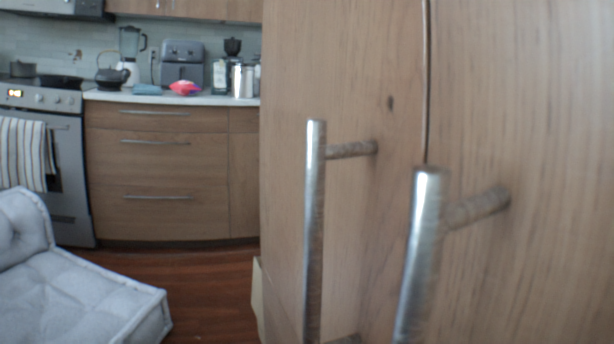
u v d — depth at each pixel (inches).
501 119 4.11
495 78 4.32
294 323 11.07
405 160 6.06
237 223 58.99
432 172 3.26
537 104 3.59
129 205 51.17
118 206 50.23
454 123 4.98
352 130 8.23
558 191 3.03
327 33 10.28
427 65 5.87
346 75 8.83
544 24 3.62
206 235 56.07
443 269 4.49
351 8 8.87
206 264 51.64
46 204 42.91
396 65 6.72
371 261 6.57
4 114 42.31
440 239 3.08
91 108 51.35
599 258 2.23
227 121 61.53
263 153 17.52
